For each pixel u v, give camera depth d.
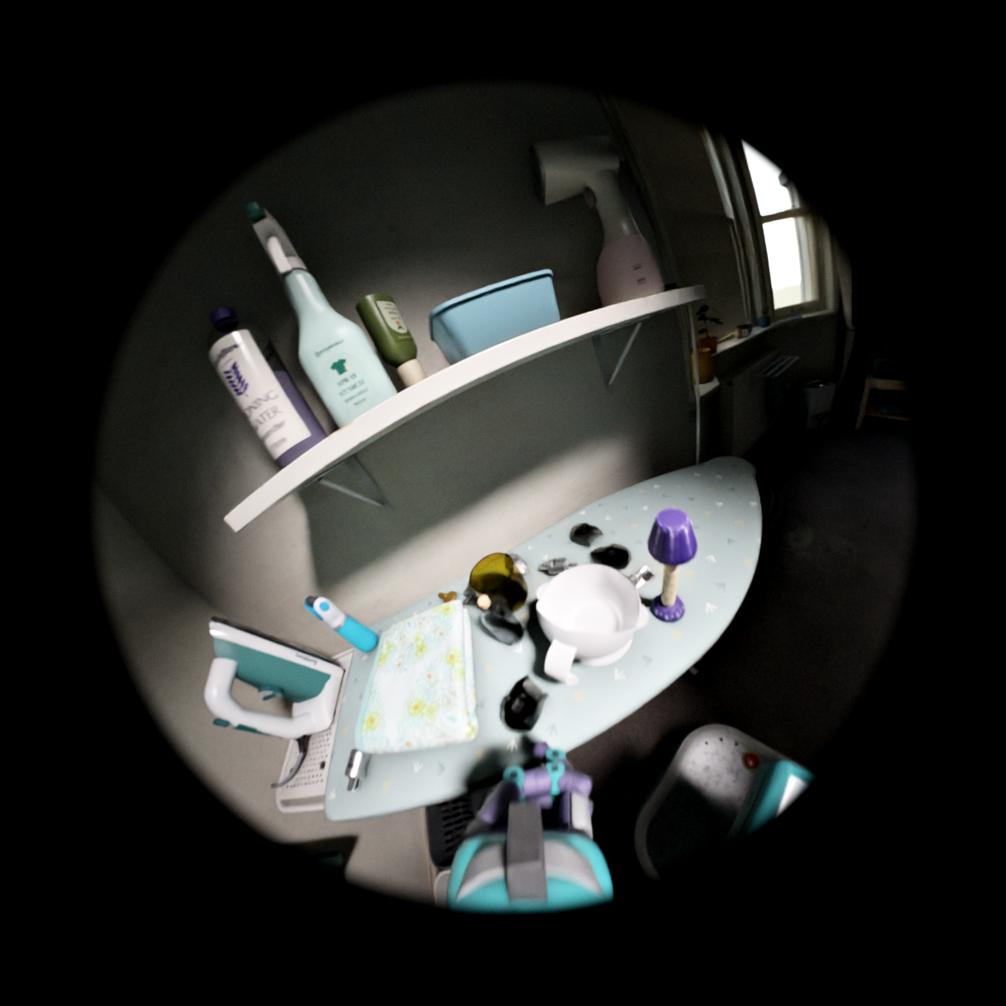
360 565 0.425
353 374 0.219
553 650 0.197
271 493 0.175
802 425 1.194
